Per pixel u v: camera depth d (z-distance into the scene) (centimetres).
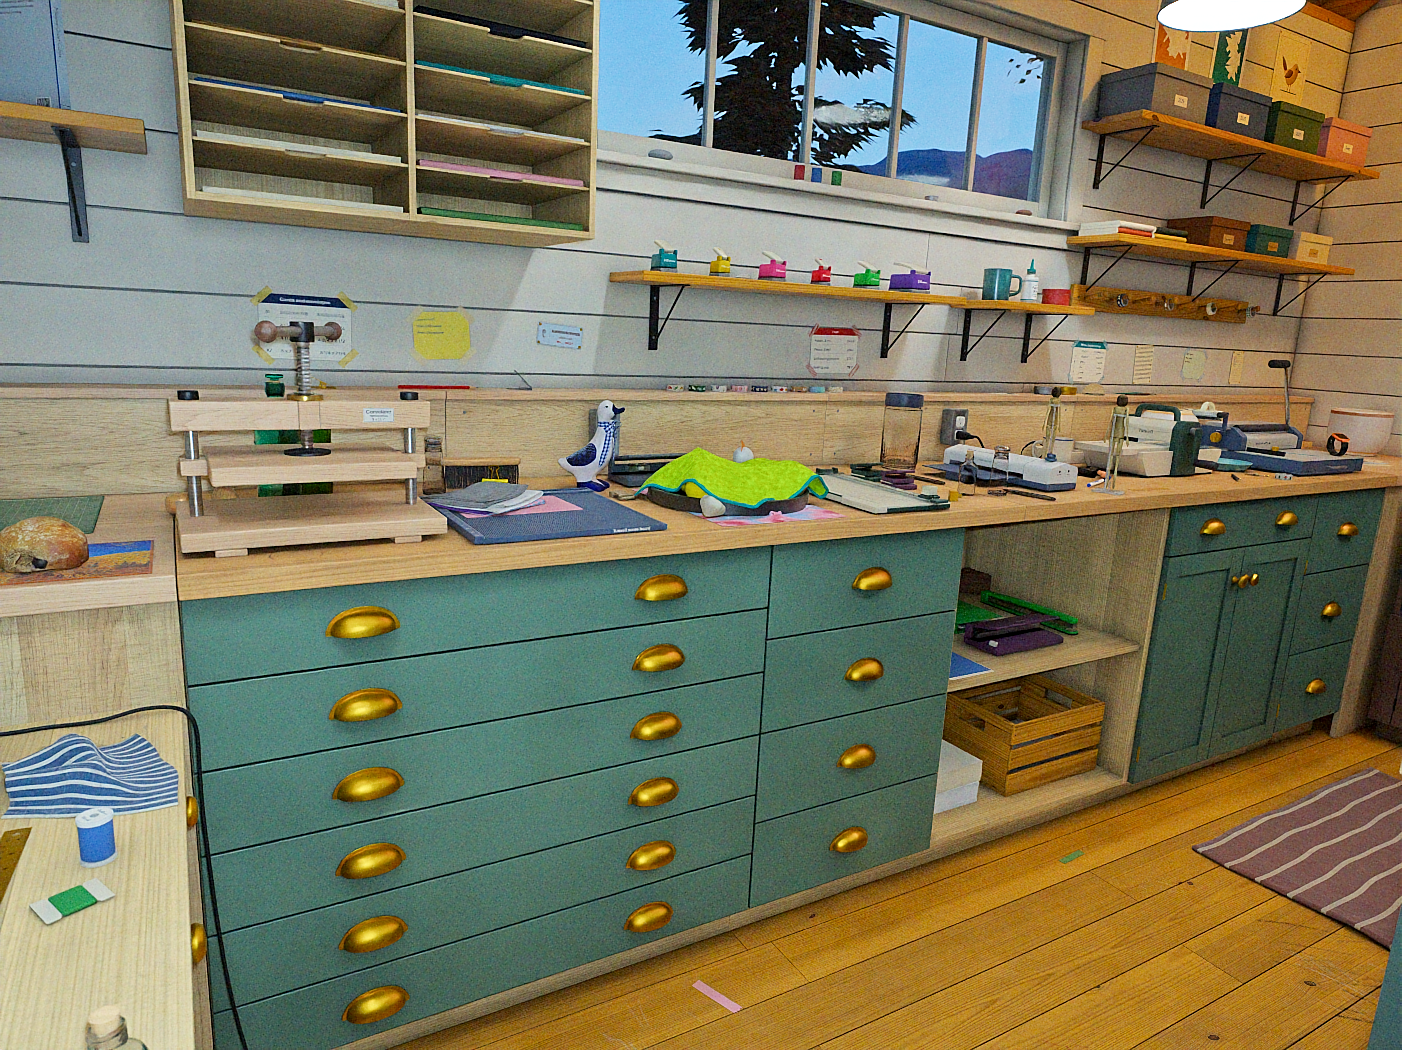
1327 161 310.1
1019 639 231.1
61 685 113.4
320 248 178.8
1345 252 347.0
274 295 176.3
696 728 166.1
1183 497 225.1
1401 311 332.5
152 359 168.4
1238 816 247.9
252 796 128.5
